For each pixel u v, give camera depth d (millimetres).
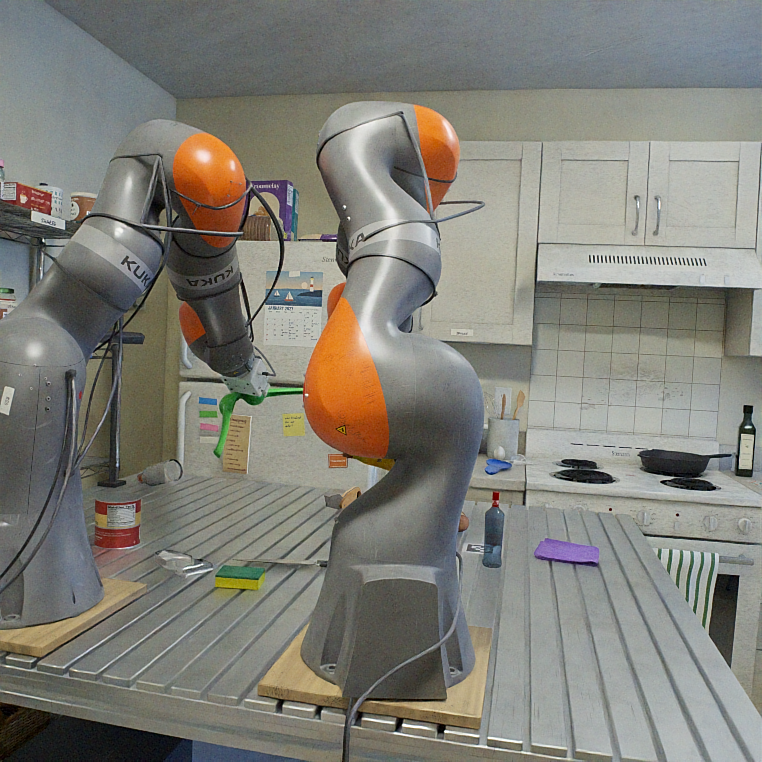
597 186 2559
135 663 932
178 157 1098
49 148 2374
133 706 897
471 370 920
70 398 981
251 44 2587
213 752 1836
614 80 2751
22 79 2218
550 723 829
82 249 1057
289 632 1064
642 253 2493
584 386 2896
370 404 866
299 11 2309
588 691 914
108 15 2384
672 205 2510
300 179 3110
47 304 1085
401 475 929
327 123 1060
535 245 2603
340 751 846
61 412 1007
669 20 2228
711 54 2456
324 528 1690
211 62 2772
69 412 968
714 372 2794
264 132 3135
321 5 2261
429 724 816
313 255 2336
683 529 2228
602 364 2879
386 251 958
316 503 1955
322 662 895
